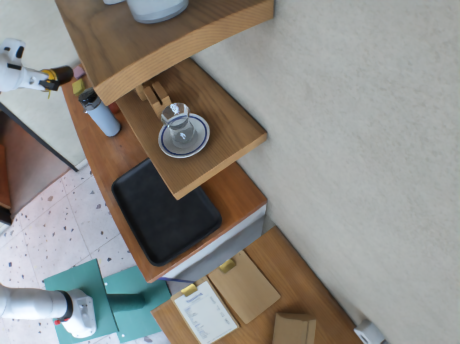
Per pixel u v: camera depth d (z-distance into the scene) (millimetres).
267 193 841
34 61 1169
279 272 917
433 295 309
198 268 1105
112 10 299
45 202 1982
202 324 856
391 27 173
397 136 244
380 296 494
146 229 854
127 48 250
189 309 883
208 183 921
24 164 2191
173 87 633
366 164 322
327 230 575
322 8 224
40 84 548
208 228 834
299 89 359
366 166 325
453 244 233
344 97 287
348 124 310
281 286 895
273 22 307
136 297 1491
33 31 1037
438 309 309
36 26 1028
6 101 1207
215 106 593
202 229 838
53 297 764
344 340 780
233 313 871
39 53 1156
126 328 1511
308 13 246
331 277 748
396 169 273
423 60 165
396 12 159
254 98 508
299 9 252
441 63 151
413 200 270
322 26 242
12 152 2287
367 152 307
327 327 810
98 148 1036
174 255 795
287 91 390
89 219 1877
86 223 1866
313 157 445
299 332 626
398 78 201
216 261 1235
